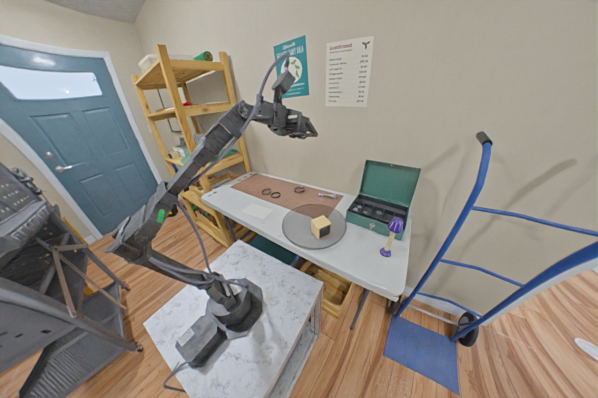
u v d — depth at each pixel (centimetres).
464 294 79.9
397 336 84.0
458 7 39.7
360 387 66.5
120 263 142.7
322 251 60.7
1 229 45.7
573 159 38.4
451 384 60.0
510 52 37.6
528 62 36.4
